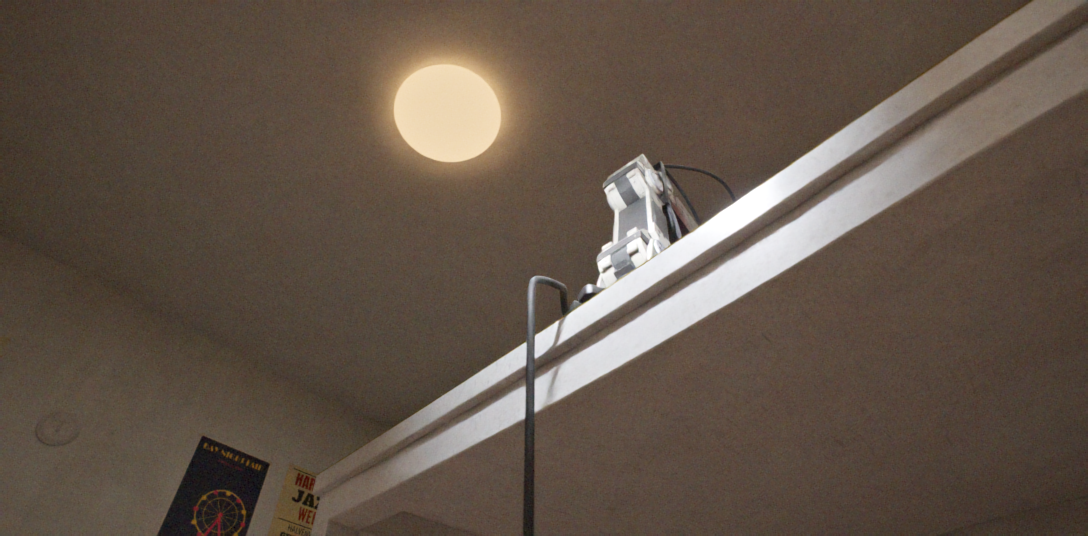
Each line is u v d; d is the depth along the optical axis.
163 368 2.597
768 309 0.366
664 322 0.401
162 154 2.036
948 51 1.725
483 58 1.800
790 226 0.356
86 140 1.978
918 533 0.864
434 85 1.793
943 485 0.715
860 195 0.324
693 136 2.007
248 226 2.310
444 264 2.474
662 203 0.828
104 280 2.553
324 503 0.682
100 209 2.228
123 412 2.343
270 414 2.923
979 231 0.376
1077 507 0.760
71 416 2.158
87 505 2.052
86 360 2.335
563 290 0.491
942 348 0.479
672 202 0.903
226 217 2.273
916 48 1.723
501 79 1.855
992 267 0.403
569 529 0.782
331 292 2.606
